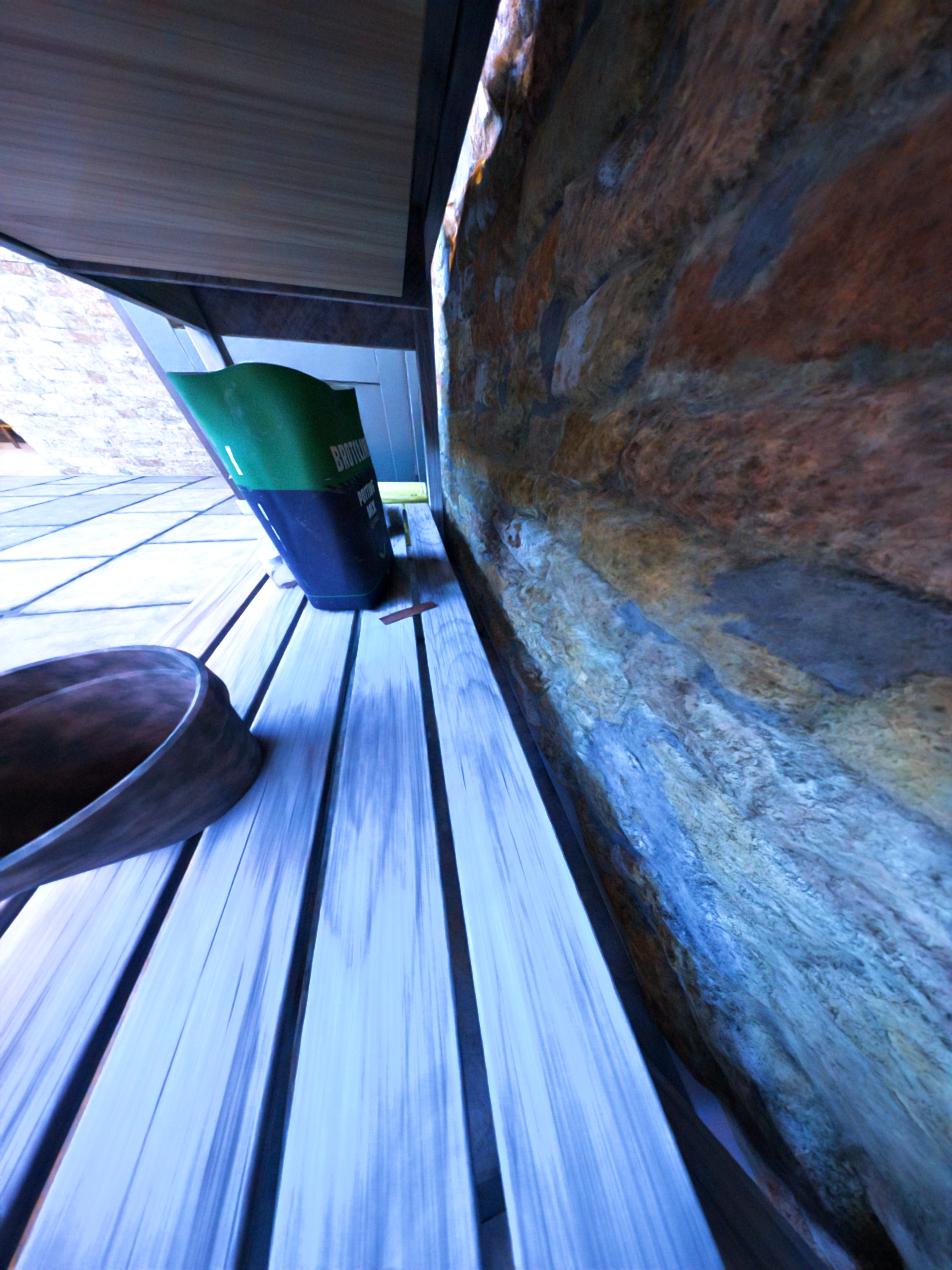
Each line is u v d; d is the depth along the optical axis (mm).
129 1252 109
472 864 207
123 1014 269
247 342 897
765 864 162
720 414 147
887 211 94
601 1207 118
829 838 124
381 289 379
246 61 135
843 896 125
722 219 140
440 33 191
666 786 227
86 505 1568
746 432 135
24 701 192
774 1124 174
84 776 217
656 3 152
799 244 114
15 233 284
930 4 79
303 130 167
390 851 212
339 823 225
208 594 491
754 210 127
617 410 215
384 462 1256
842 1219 149
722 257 142
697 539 183
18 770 189
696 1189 151
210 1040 146
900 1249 130
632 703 260
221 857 206
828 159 106
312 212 236
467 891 195
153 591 874
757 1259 125
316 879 354
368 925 181
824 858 129
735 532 152
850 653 116
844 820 121
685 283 159
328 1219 115
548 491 335
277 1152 224
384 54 130
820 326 112
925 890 102
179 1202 116
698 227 149
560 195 253
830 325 110
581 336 228
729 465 140
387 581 530
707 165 131
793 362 124
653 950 269
